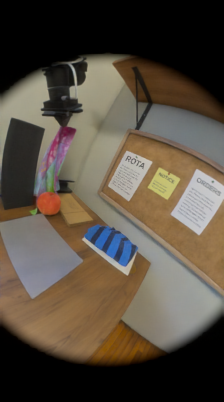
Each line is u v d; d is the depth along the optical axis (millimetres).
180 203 327
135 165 422
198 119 228
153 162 373
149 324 426
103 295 175
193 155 270
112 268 251
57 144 258
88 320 118
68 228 310
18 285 113
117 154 462
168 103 269
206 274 258
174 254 343
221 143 199
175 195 337
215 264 239
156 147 354
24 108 217
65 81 115
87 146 576
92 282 193
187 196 308
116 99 433
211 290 240
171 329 328
